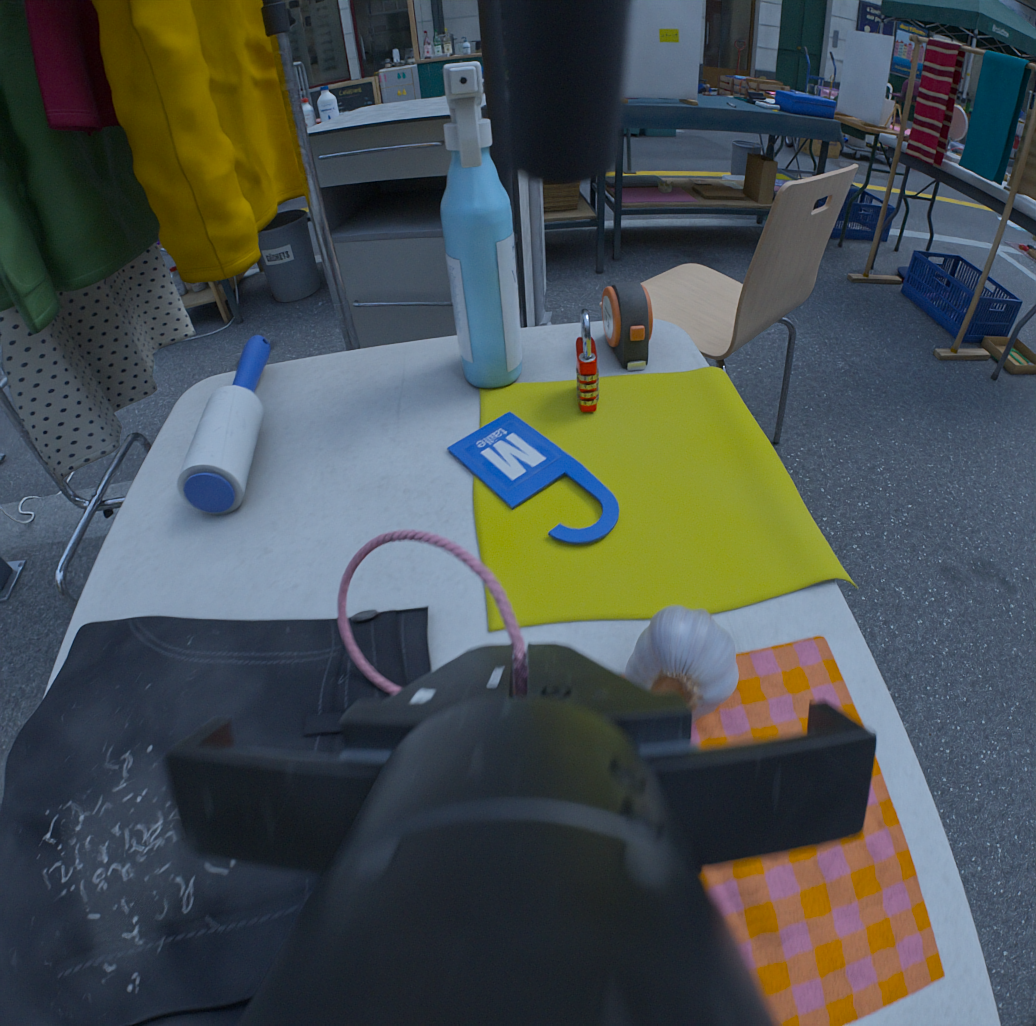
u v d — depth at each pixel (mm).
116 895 163
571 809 55
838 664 268
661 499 363
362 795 90
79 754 219
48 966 135
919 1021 132
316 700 246
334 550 349
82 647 280
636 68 1840
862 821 89
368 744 101
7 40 297
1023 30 3455
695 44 1762
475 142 306
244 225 530
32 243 434
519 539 346
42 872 170
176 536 366
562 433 416
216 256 529
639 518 352
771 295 951
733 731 249
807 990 156
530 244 1293
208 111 427
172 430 462
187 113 407
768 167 2176
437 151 1036
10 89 332
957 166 1543
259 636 292
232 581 335
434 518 364
